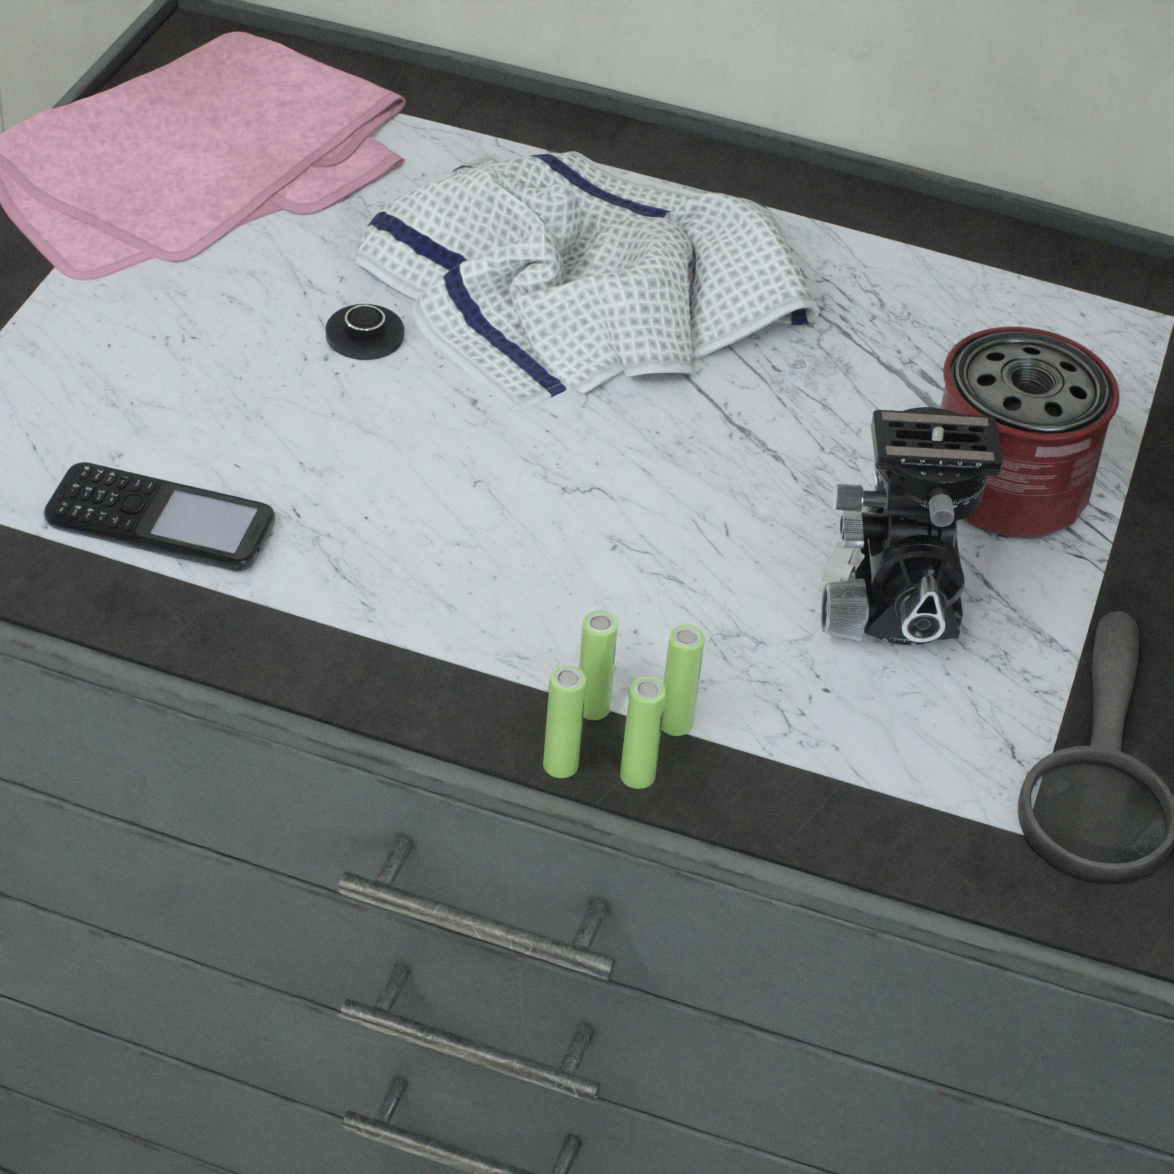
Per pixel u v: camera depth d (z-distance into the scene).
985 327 1.588
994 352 1.436
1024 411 1.396
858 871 1.263
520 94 1.744
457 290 1.537
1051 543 1.447
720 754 1.313
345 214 1.627
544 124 1.719
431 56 1.756
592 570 1.404
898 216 1.670
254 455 1.453
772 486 1.465
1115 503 1.476
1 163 1.618
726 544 1.427
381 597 1.377
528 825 1.295
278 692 1.323
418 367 1.520
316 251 1.596
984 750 1.327
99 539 1.395
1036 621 1.399
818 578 1.412
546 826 1.289
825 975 1.293
